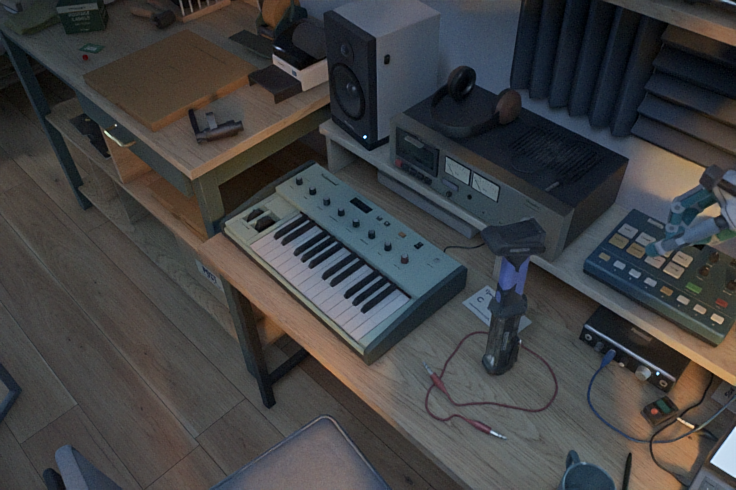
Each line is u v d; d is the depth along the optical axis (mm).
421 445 1108
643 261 1134
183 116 1539
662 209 1318
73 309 2290
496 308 1073
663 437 1097
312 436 1420
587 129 1348
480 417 1136
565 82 1298
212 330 2206
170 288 2346
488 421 1130
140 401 2019
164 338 2188
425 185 1360
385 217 1404
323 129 1520
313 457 1378
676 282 1098
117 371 2100
